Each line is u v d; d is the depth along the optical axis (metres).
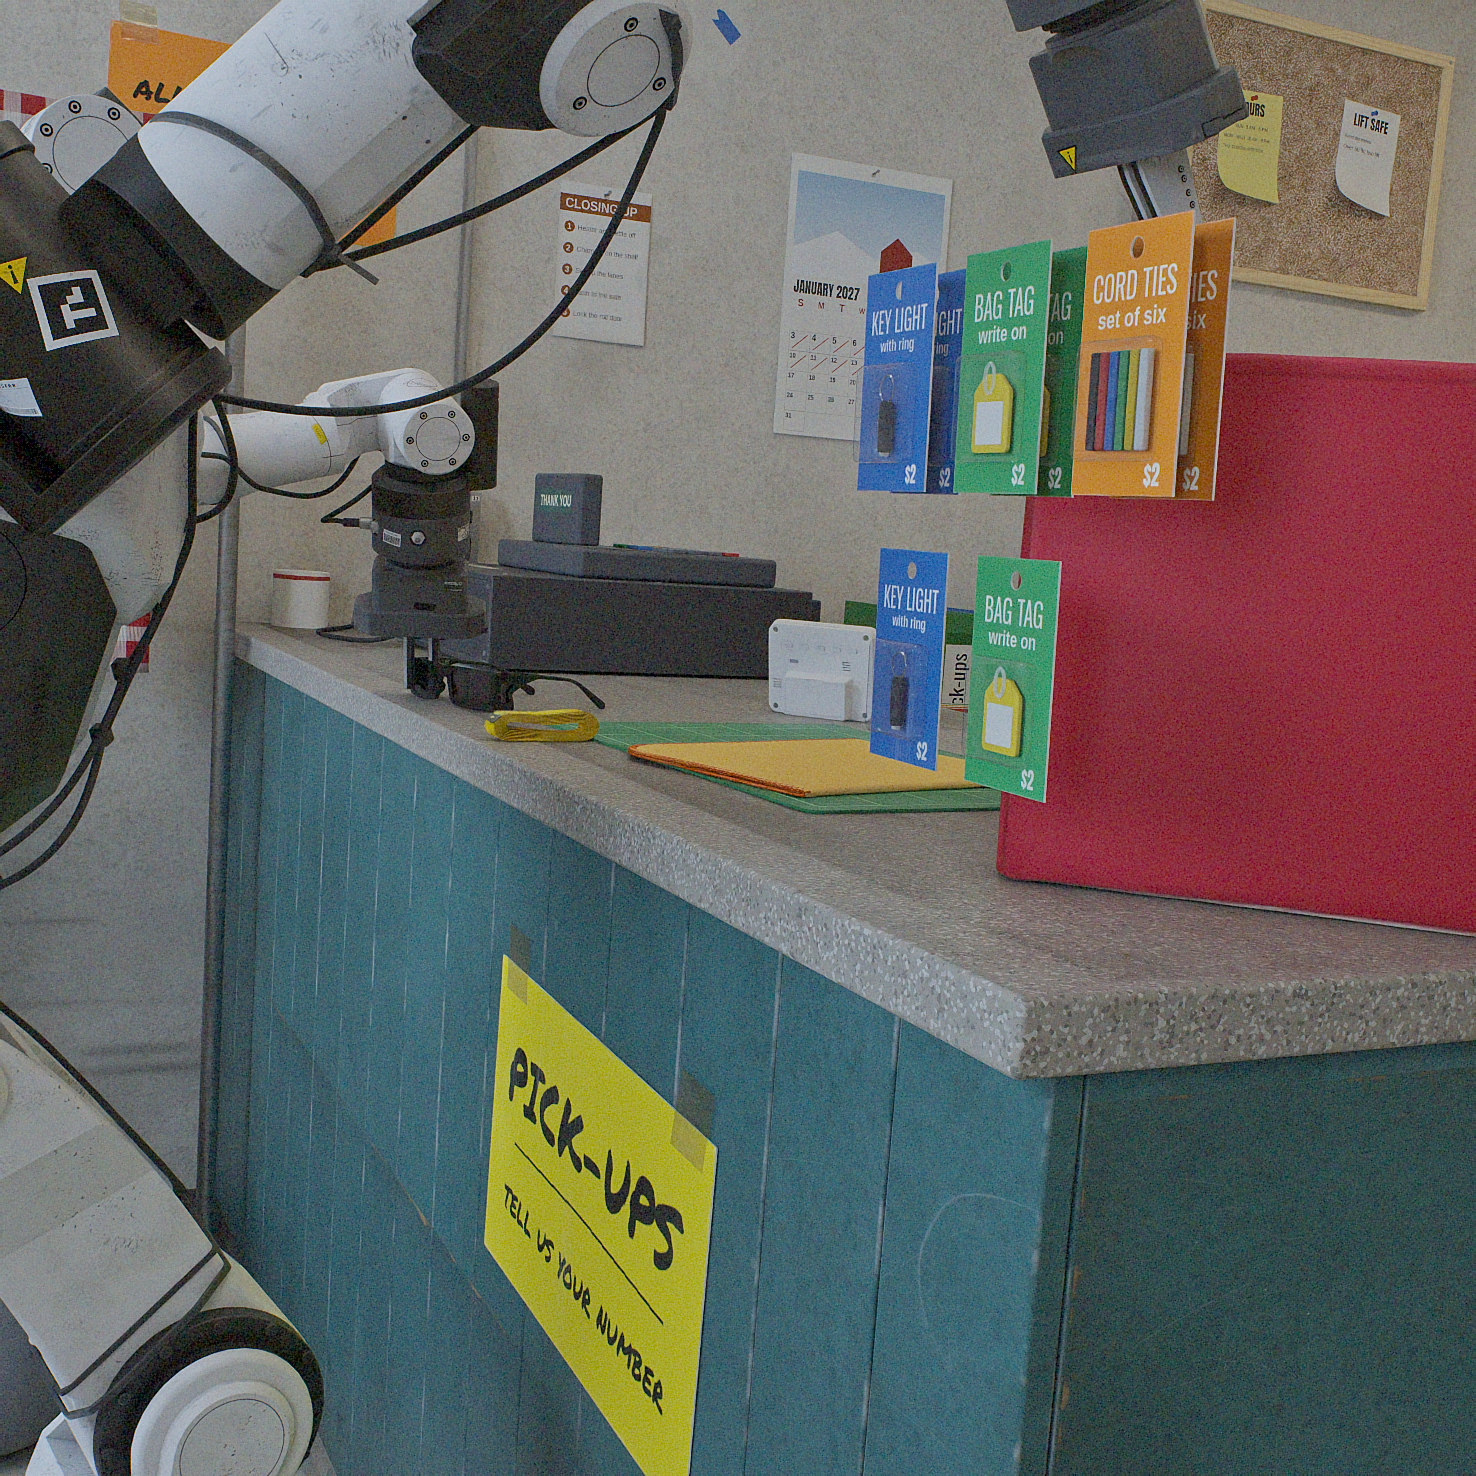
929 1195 0.807
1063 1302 0.744
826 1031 0.897
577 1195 1.213
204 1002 2.264
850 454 2.905
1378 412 0.866
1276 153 3.181
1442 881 0.880
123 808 2.482
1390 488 0.868
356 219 0.796
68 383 0.778
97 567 0.938
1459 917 0.879
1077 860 0.930
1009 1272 0.749
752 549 2.851
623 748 1.367
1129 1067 0.727
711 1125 1.022
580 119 0.784
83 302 0.775
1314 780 0.891
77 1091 1.126
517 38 0.736
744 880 0.926
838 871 0.937
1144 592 0.905
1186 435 0.740
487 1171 1.403
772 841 1.015
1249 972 0.771
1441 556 0.865
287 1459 1.101
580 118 0.784
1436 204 3.356
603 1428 1.170
